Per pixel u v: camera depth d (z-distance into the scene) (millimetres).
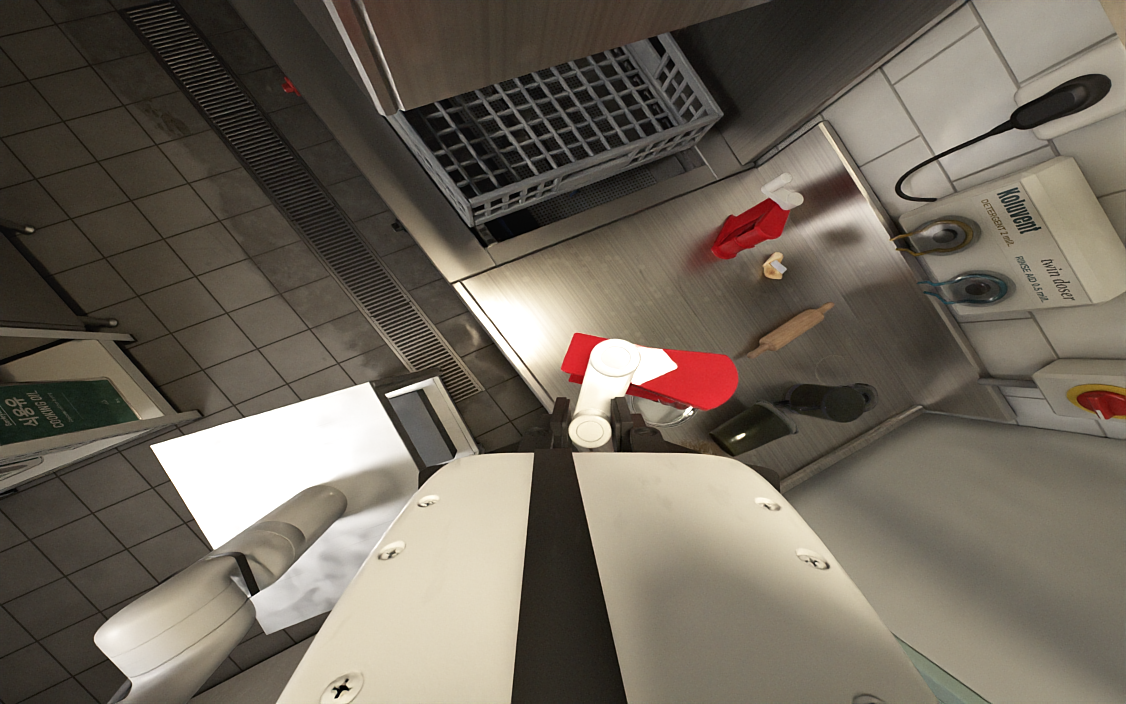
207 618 354
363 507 662
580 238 690
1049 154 447
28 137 1253
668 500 87
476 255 656
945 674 389
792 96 590
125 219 1296
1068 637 377
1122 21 123
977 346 651
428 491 98
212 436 624
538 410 1530
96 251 1279
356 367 1414
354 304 1417
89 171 1281
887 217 627
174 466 614
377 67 187
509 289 665
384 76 196
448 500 92
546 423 172
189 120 1335
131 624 325
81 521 1257
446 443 1234
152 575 1288
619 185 873
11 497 1225
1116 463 531
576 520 75
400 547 78
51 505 1243
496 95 657
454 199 601
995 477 591
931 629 431
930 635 426
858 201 637
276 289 1373
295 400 1376
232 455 628
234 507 627
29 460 1104
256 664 1311
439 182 627
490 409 1497
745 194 750
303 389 1381
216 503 623
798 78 567
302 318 1386
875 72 529
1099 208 431
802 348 766
